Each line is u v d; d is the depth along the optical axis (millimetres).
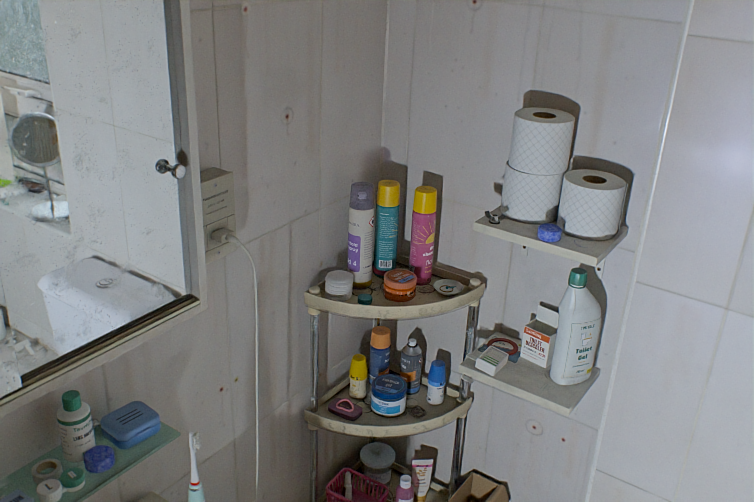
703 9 1118
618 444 1452
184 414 1387
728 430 1313
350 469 1881
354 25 1488
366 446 1931
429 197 1557
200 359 1382
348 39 1484
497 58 1462
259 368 1541
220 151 1277
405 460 1988
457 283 1635
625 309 1350
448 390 1782
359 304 1516
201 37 1175
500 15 1430
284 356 1603
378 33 1563
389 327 1863
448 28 1501
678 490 1411
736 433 1307
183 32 958
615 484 1486
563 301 1433
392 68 1608
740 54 1109
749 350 1246
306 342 1659
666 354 1333
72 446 1100
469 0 1456
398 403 1686
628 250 1438
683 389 1337
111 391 1223
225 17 1204
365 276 1600
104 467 1094
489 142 1533
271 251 1467
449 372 1799
